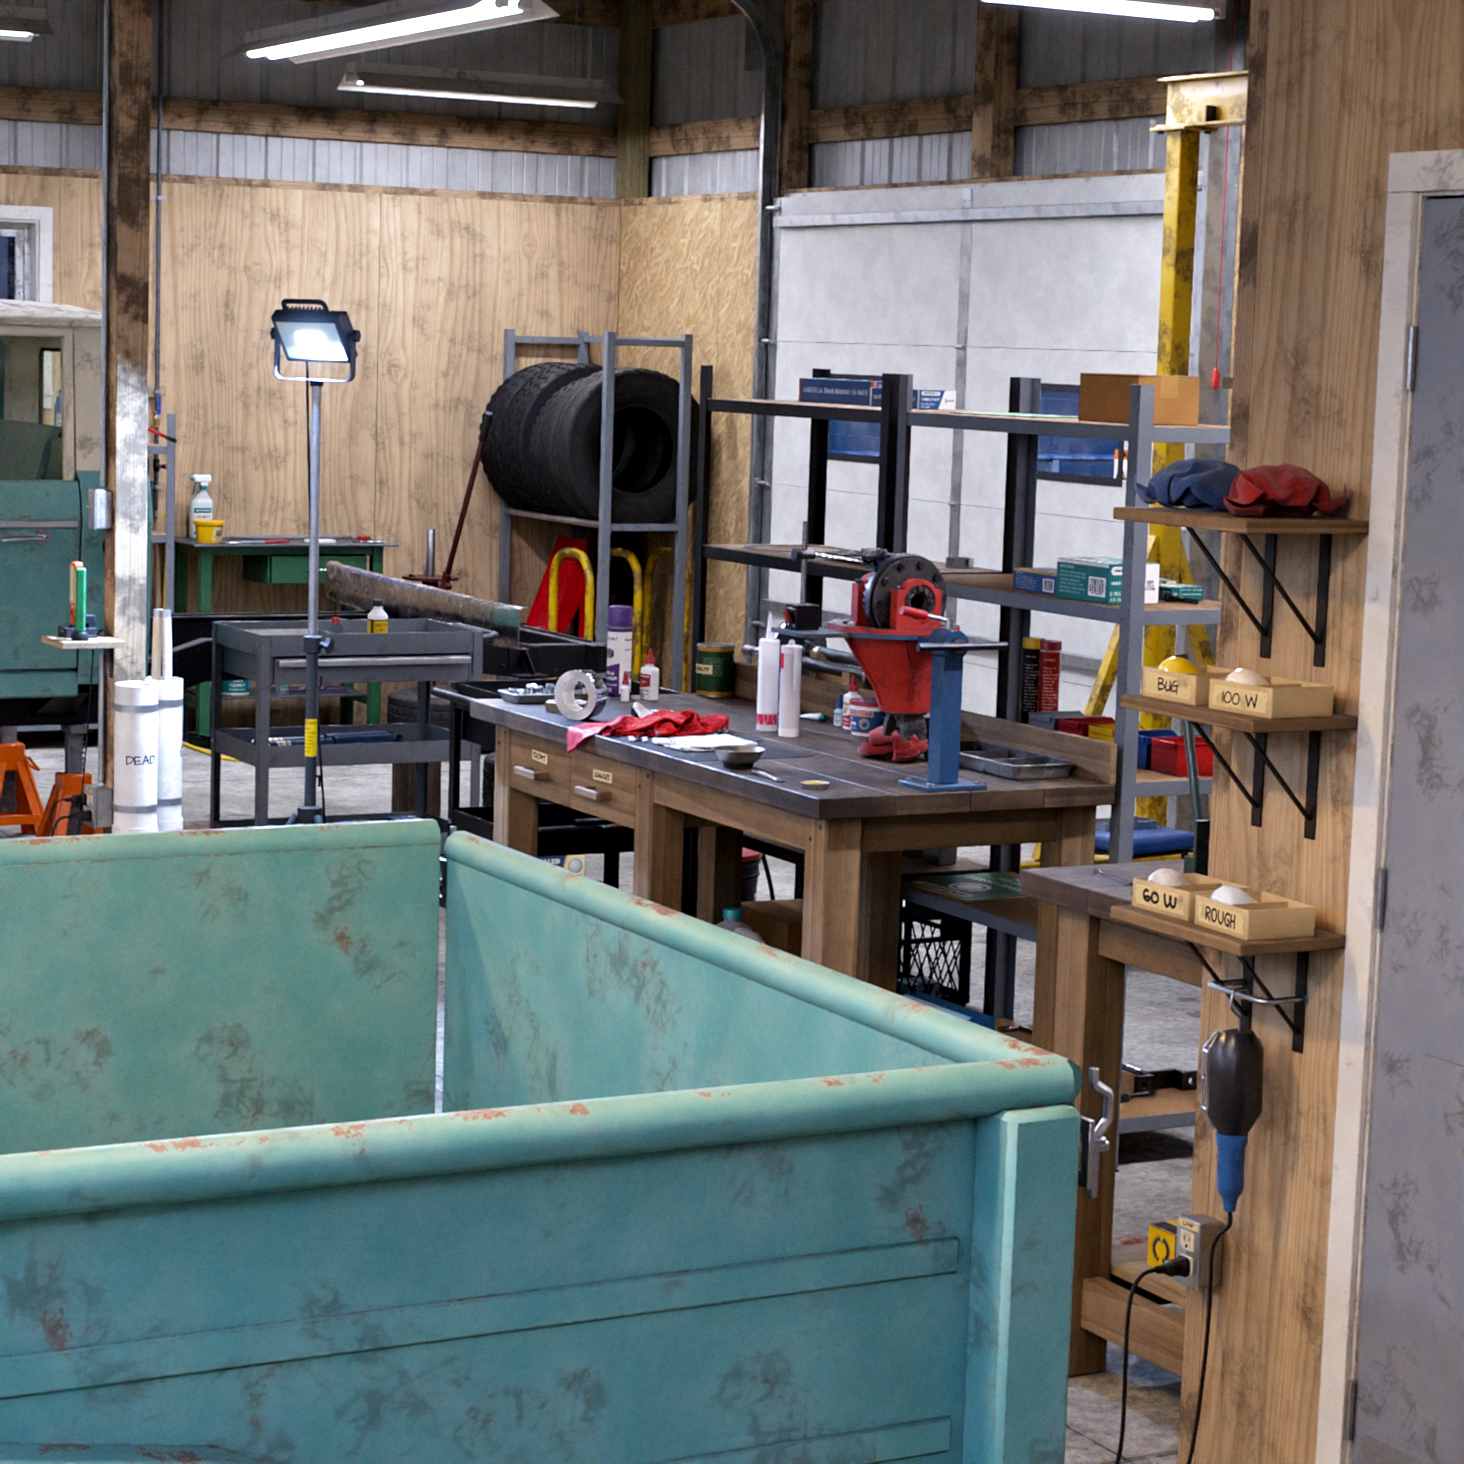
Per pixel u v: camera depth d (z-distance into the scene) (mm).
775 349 13398
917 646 6562
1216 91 9507
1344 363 4627
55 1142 3451
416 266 14320
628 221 14711
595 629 13877
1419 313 4479
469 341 14491
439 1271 2296
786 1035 2930
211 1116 3535
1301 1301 4783
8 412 11146
